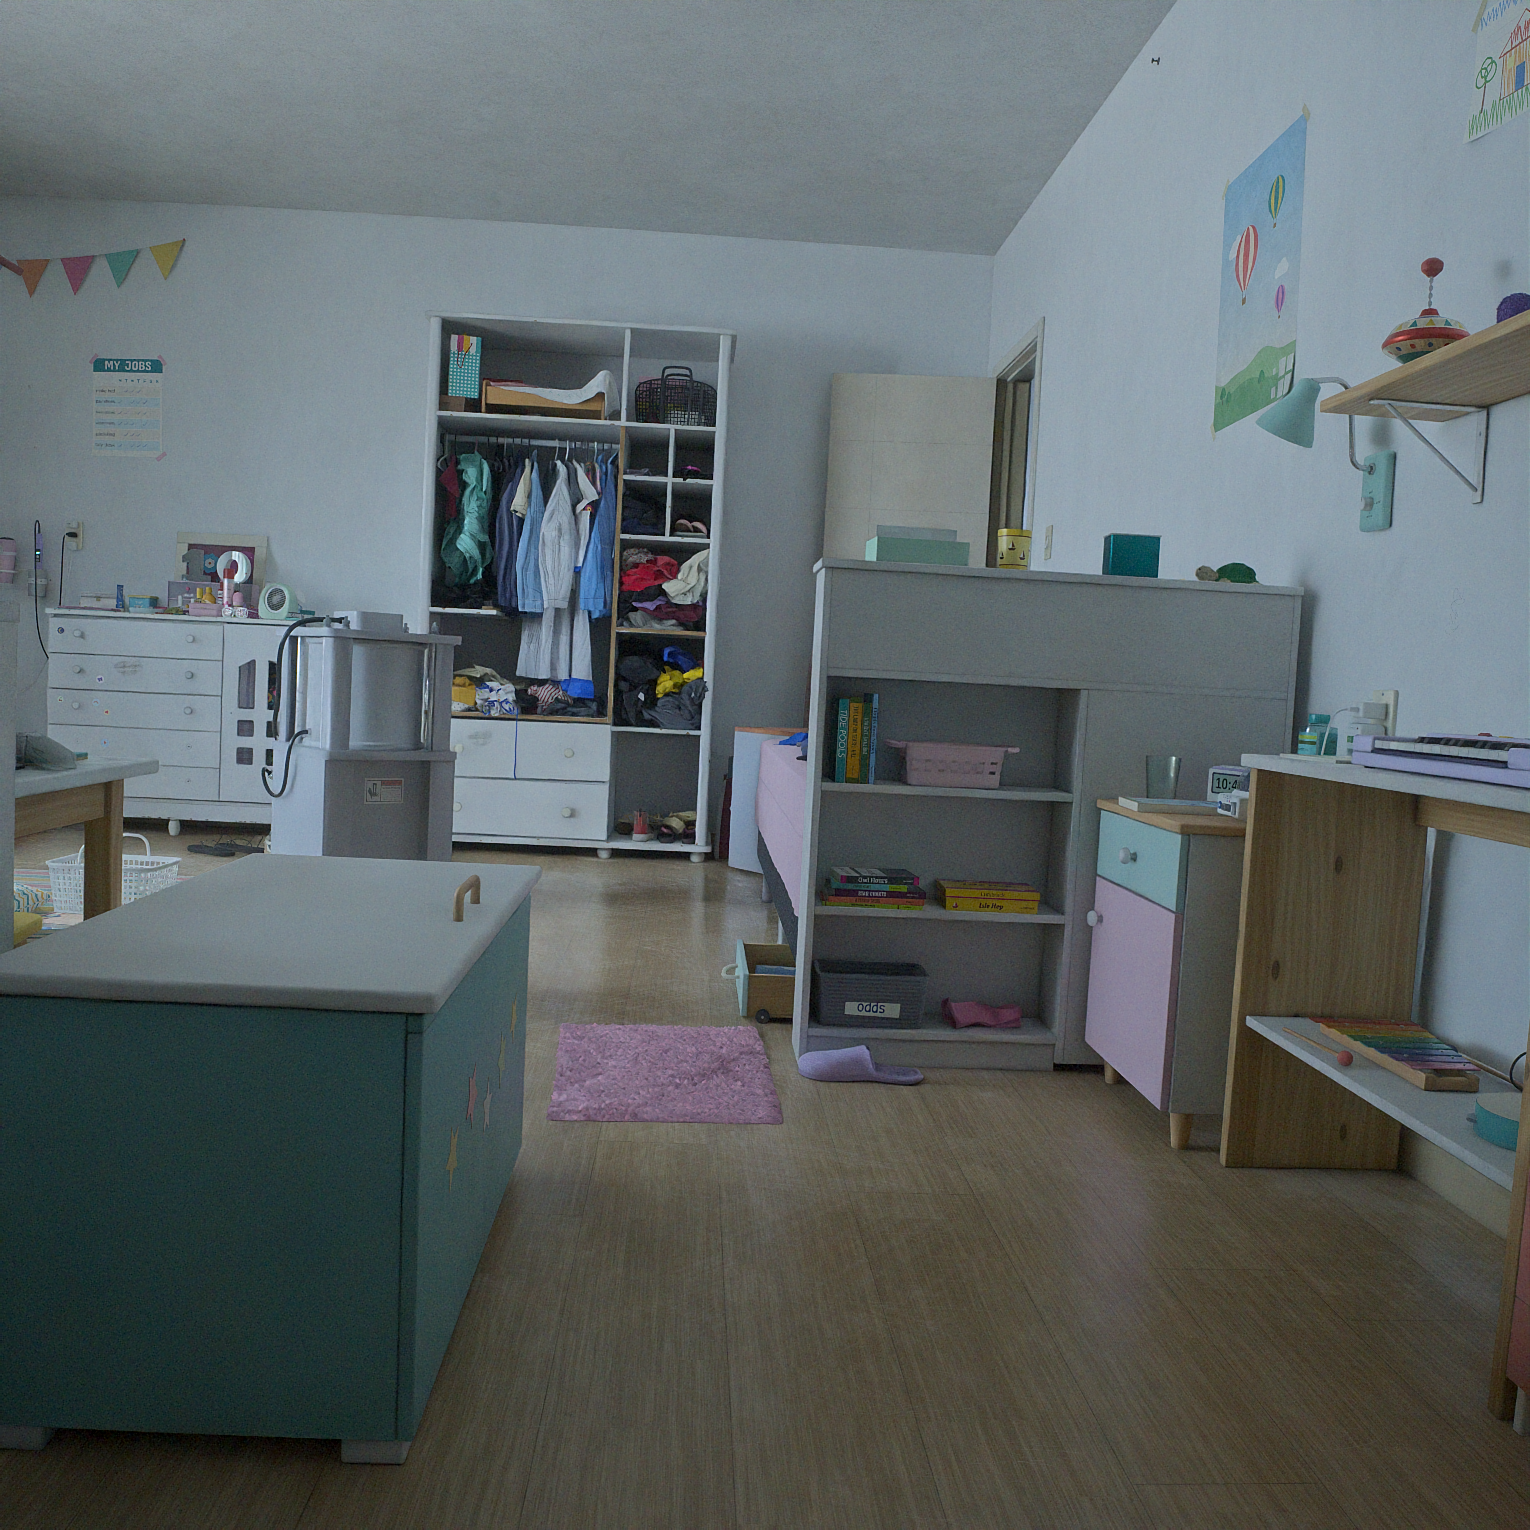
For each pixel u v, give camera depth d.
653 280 5.744
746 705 5.890
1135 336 3.829
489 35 3.989
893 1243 1.801
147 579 5.702
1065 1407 1.397
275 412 5.688
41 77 4.381
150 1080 1.182
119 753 5.344
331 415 5.702
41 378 5.619
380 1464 1.231
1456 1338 1.585
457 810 5.322
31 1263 1.187
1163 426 3.562
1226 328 3.142
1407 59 2.337
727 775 5.725
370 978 1.226
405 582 5.768
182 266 5.623
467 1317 1.528
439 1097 1.289
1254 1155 2.159
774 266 5.770
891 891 2.624
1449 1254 1.838
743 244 5.756
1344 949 2.144
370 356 5.695
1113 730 2.622
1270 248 2.900
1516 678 1.961
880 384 5.665
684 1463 1.262
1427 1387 1.465
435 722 4.048
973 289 5.827
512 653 5.788
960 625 2.590
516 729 5.327
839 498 5.711
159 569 5.702
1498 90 2.047
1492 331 1.688
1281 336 2.834
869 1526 1.179
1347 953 2.145
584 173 5.094
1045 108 4.304
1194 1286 1.707
